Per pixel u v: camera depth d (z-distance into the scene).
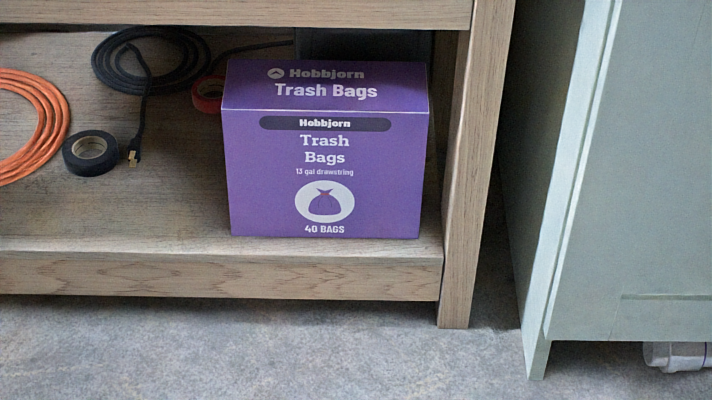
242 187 1.200
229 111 1.125
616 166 1.012
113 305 1.345
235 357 1.292
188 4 1.003
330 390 1.260
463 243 1.221
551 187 1.152
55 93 1.425
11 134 1.374
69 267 1.255
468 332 1.326
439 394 1.259
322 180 1.192
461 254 1.234
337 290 1.281
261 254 1.236
